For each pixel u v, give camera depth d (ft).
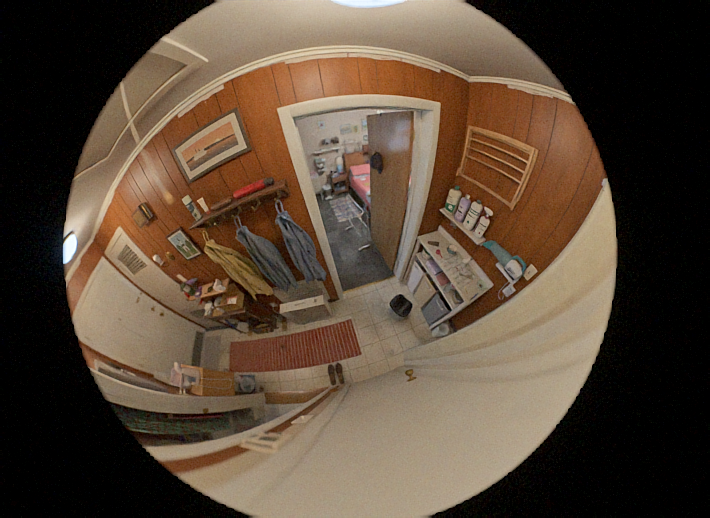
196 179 1.845
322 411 1.485
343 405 1.727
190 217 2.269
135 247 1.841
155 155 1.096
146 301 2.906
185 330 4.629
